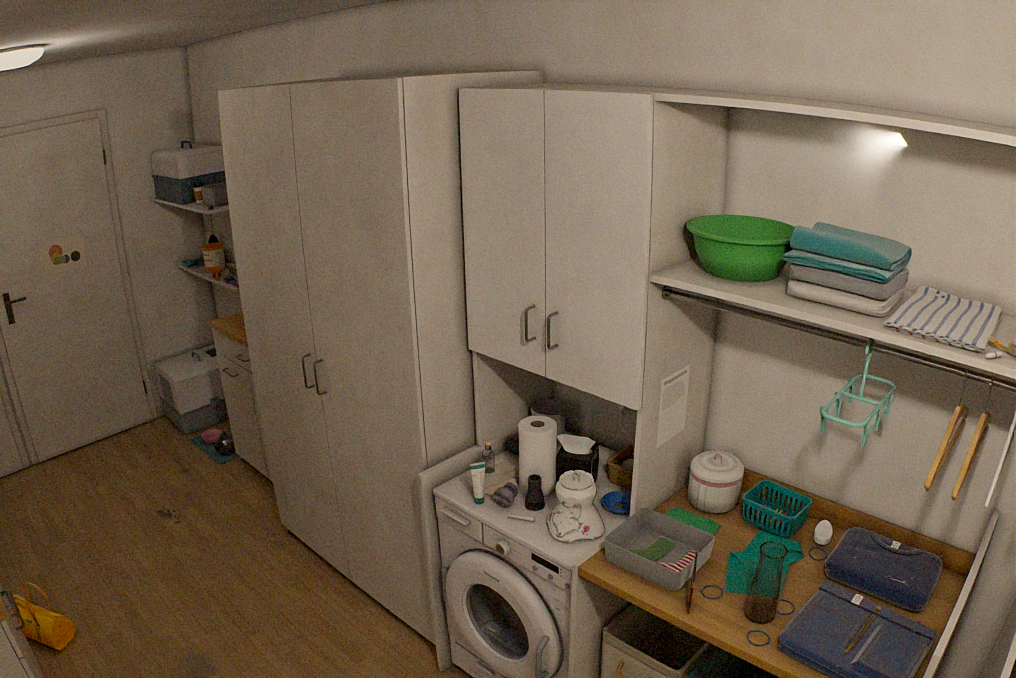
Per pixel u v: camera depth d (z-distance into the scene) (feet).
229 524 11.556
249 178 8.641
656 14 6.310
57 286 12.703
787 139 5.847
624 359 6.194
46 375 12.937
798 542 6.260
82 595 9.632
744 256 5.447
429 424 7.597
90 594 9.673
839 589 5.478
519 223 6.574
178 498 12.230
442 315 7.332
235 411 12.703
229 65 12.215
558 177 6.094
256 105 8.042
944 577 5.661
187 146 13.466
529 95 6.029
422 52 8.632
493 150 6.521
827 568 5.795
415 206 6.711
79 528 11.221
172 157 12.550
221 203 12.229
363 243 7.257
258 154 8.313
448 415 7.771
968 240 4.991
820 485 6.603
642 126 5.361
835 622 5.151
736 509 6.901
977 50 4.459
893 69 4.989
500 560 7.147
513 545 6.931
